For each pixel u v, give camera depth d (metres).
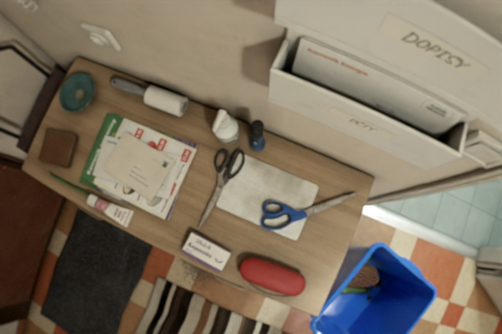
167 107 0.804
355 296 1.462
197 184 0.814
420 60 0.241
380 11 0.212
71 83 0.850
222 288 1.480
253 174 0.813
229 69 0.575
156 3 0.440
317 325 1.126
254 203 0.801
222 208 0.799
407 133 0.379
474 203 1.543
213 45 0.507
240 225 0.796
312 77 0.425
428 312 1.445
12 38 0.848
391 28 0.223
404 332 1.042
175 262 1.501
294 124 0.714
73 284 1.470
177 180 0.810
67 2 0.536
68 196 0.808
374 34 0.240
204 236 0.791
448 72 0.236
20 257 1.256
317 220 0.797
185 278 1.488
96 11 0.537
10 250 1.162
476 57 0.201
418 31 0.211
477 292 1.454
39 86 1.091
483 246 1.500
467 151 0.439
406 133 0.380
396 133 0.394
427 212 1.538
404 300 1.218
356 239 1.518
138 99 0.854
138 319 1.449
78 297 1.458
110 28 0.596
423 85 0.272
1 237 1.085
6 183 1.044
